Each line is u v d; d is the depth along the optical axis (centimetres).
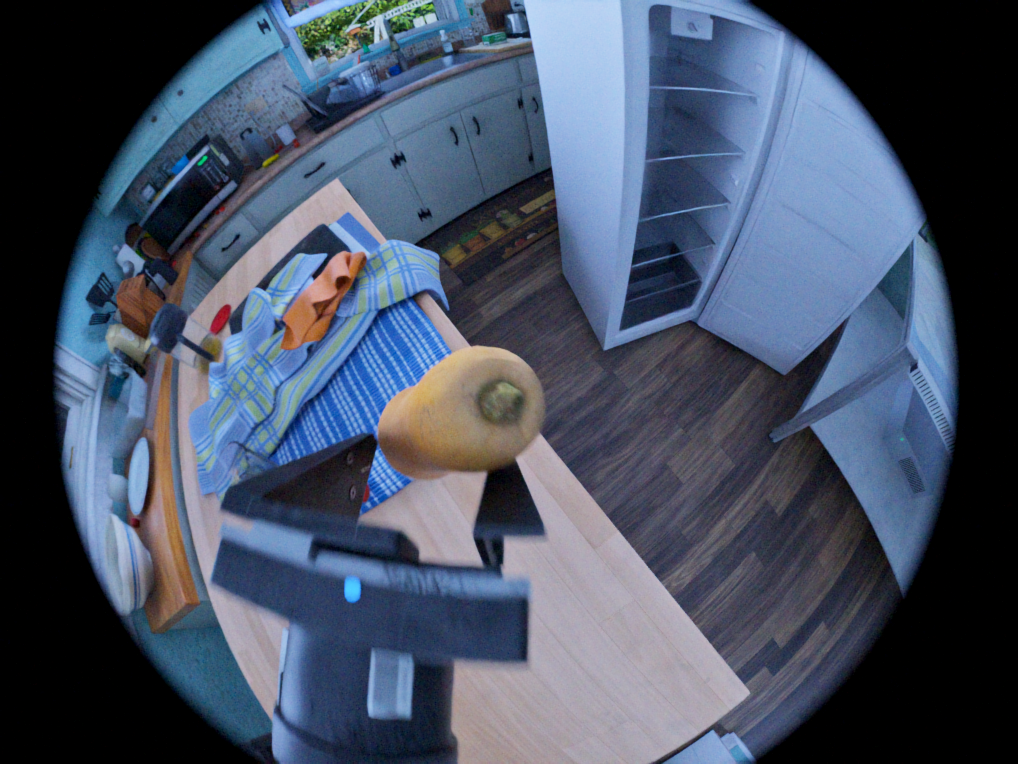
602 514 29.5
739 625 78.8
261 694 23.9
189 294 82.0
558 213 115.9
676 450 112.1
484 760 19.2
